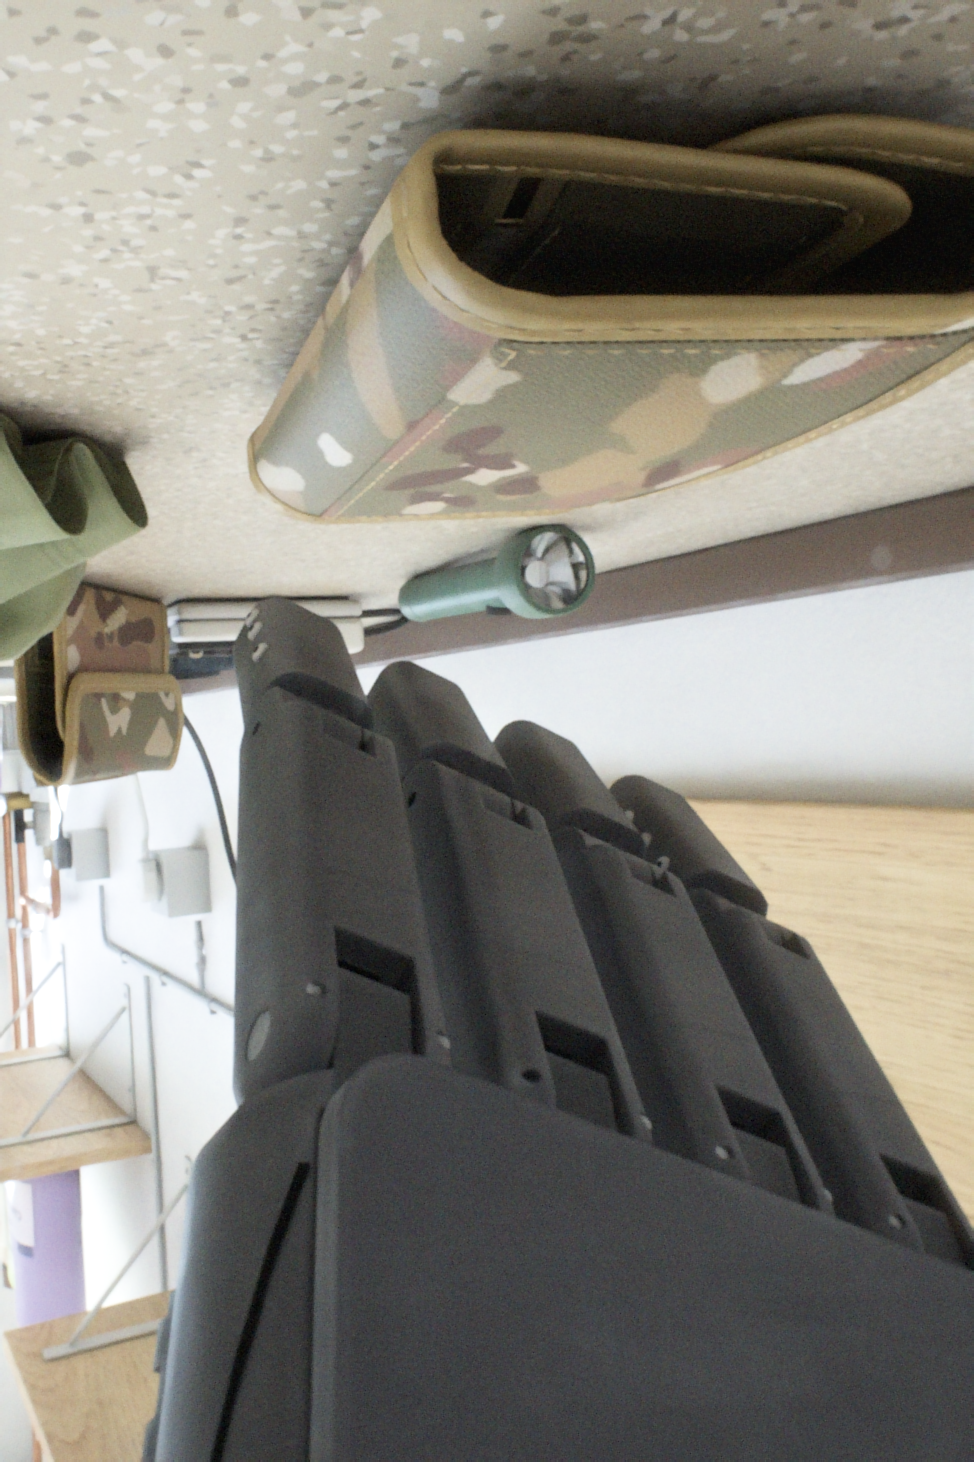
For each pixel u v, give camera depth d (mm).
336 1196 71
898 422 346
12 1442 2516
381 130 157
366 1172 73
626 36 139
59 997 2121
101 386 262
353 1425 61
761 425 198
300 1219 76
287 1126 82
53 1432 1225
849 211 163
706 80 150
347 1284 67
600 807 157
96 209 175
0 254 188
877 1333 86
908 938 496
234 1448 68
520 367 161
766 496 458
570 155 146
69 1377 1330
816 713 557
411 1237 71
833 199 159
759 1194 90
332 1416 61
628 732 680
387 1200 72
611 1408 70
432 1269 70
